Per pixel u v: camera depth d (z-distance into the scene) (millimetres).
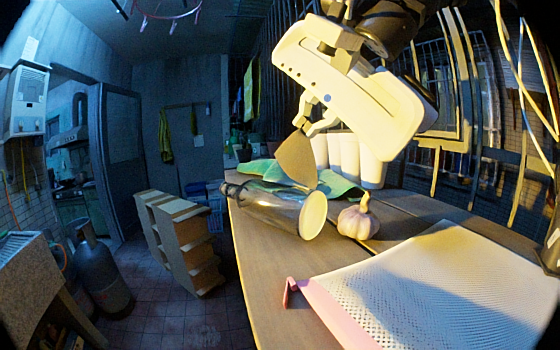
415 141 395
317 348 87
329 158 632
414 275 133
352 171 505
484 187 1141
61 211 1375
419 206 295
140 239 1871
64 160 1606
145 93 2167
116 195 1682
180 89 2340
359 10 118
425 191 2042
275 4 1134
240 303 1115
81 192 1494
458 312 73
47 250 335
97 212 1620
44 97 411
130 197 1986
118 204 1709
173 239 1018
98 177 1470
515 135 638
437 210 266
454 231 186
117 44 1228
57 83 1118
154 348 640
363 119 157
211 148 2731
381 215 277
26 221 363
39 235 302
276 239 231
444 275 118
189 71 2301
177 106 2386
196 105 2478
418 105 121
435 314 82
